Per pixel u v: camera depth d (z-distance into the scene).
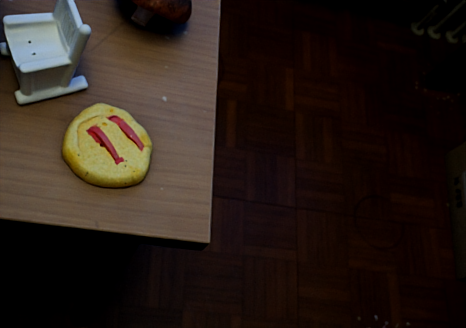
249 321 1.202
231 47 1.459
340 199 1.384
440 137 1.555
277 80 1.463
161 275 1.183
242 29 1.492
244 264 1.247
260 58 1.474
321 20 1.588
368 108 1.518
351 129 1.475
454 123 1.590
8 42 0.445
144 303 1.151
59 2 0.442
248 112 1.400
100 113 0.472
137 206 0.466
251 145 1.366
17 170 0.447
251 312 1.210
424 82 1.616
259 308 1.219
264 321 1.211
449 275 1.395
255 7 1.534
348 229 1.359
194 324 1.165
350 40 1.592
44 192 0.447
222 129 1.359
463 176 1.440
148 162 0.471
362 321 1.279
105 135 0.461
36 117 0.469
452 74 1.542
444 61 1.553
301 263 1.288
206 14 0.561
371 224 1.383
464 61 1.487
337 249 1.329
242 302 1.213
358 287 1.308
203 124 0.513
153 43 0.530
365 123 1.496
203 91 0.526
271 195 1.331
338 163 1.422
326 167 1.407
